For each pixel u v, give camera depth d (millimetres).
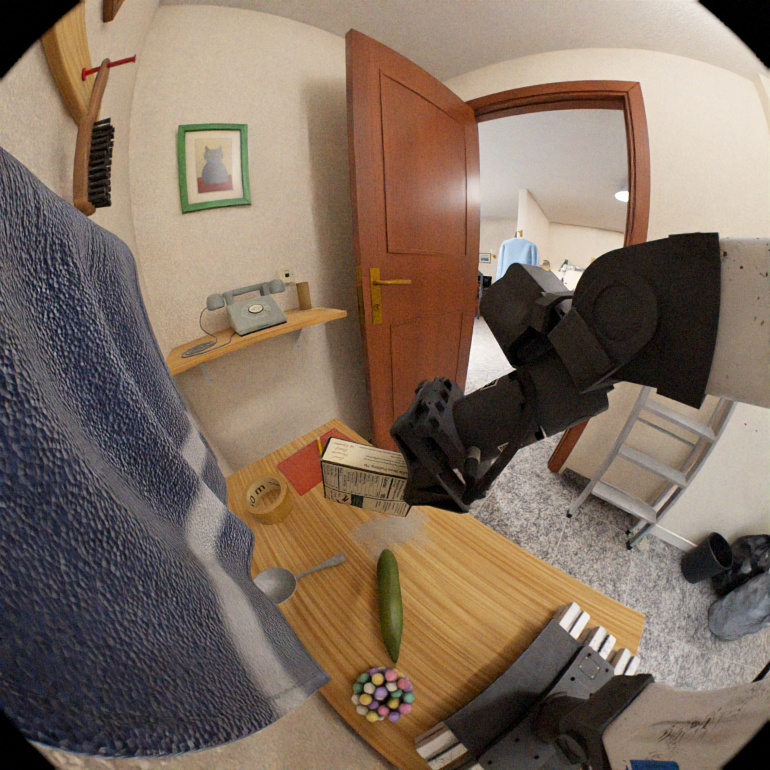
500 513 970
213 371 627
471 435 148
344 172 625
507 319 142
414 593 263
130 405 71
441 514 384
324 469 216
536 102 362
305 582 275
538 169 1290
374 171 480
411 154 514
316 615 230
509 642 176
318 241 709
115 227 174
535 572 259
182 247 407
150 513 64
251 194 469
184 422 160
